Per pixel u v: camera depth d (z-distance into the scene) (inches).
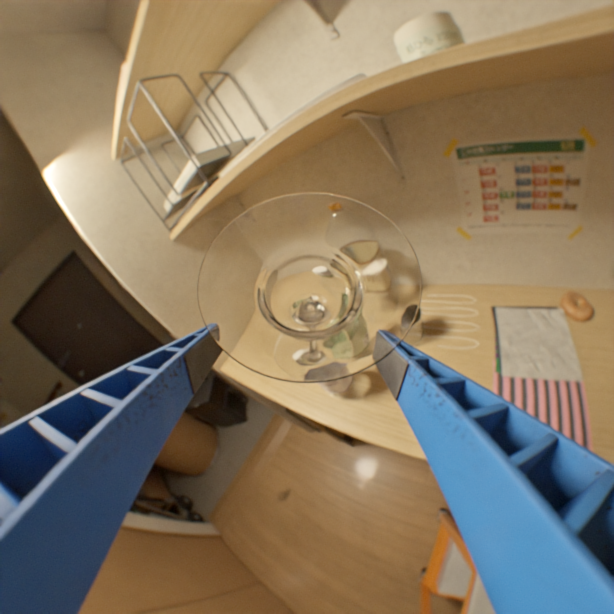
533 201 8.38
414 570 14.99
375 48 6.30
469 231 13.99
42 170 7.68
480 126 7.38
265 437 52.50
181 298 23.95
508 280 14.37
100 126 11.13
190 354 2.61
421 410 2.09
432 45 3.19
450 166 11.10
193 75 9.78
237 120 15.55
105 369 54.06
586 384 5.26
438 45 3.06
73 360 44.33
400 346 3.24
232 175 10.79
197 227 24.71
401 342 3.22
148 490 38.79
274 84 11.29
